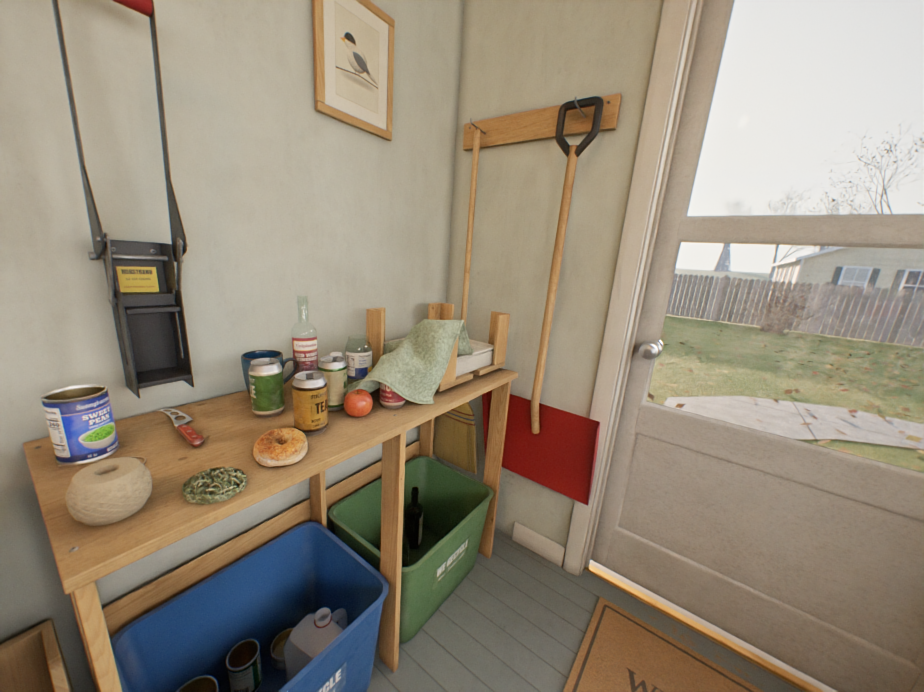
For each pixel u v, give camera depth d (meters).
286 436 0.649
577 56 1.081
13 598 0.668
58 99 0.590
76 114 0.563
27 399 0.631
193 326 0.810
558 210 1.192
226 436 0.689
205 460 0.609
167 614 0.830
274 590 1.045
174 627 0.845
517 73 1.197
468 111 1.329
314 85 0.910
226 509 0.507
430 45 1.187
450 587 1.238
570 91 1.109
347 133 1.014
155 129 0.691
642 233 1.048
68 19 0.581
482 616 1.192
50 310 0.631
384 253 1.213
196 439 0.638
